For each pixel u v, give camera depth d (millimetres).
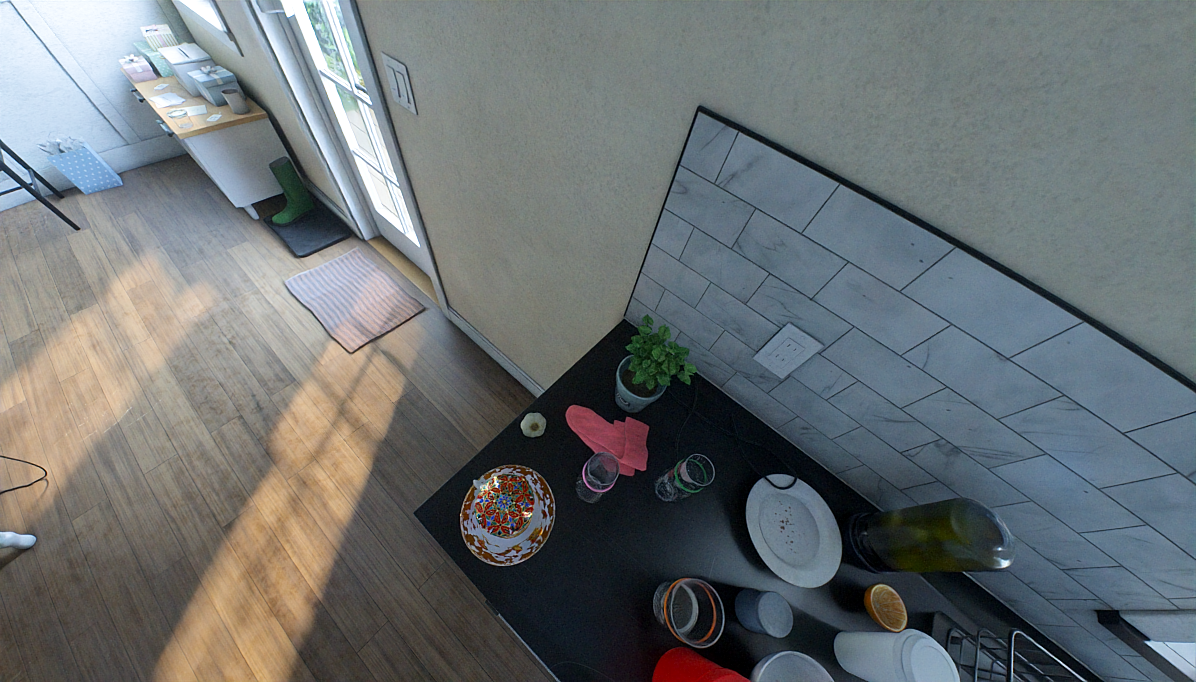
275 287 1798
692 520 608
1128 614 456
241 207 2084
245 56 1554
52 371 1365
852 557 608
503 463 611
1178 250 268
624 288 799
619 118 552
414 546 1267
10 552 1022
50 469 1176
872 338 494
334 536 1240
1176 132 236
